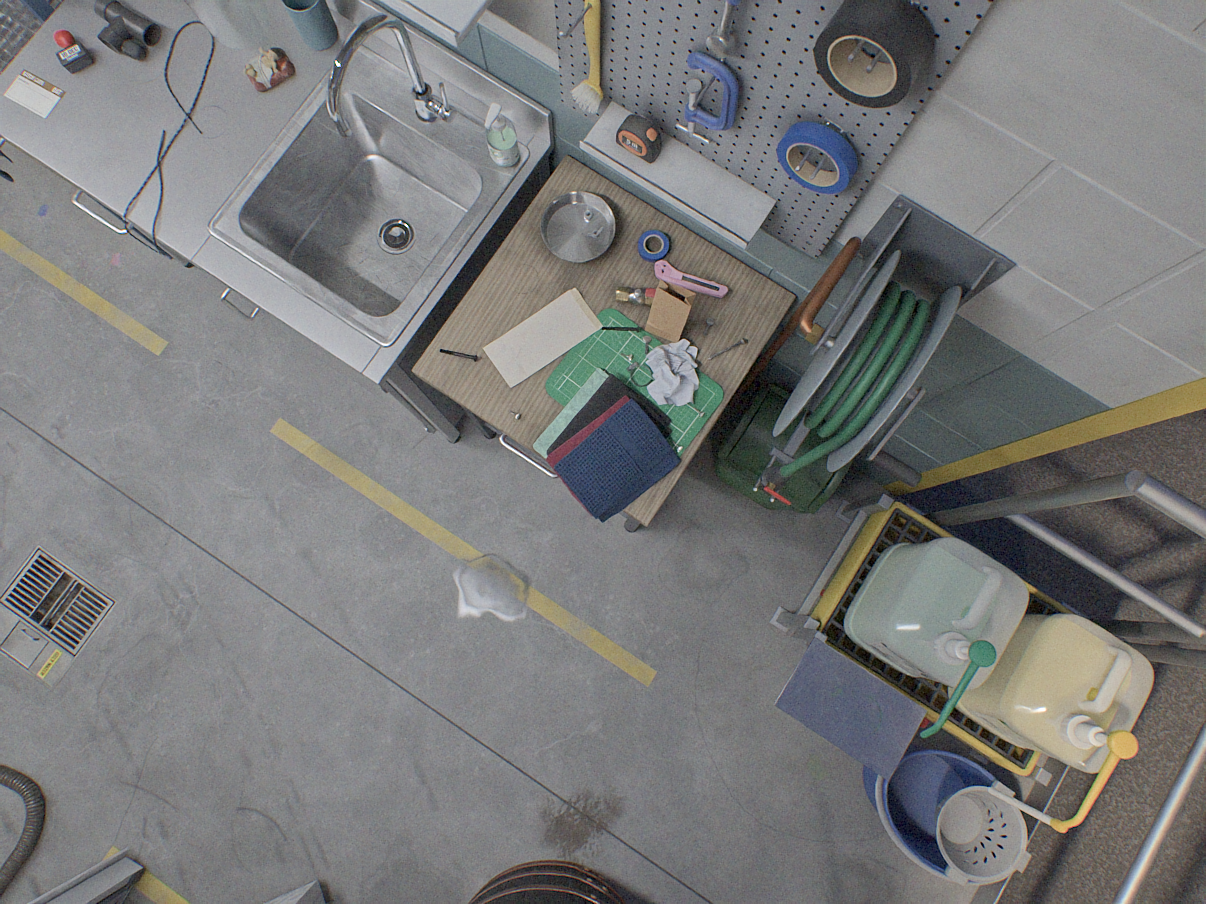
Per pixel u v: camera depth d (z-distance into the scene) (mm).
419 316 1678
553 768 2373
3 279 2601
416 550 2472
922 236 1279
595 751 2381
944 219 1225
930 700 2106
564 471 1592
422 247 1945
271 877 2319
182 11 1787
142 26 1727
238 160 1731
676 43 1185
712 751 2384
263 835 2337
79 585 2501
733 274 1719
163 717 2387
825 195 1299
